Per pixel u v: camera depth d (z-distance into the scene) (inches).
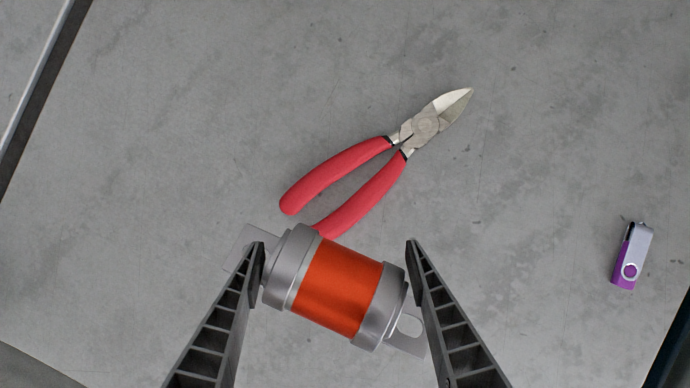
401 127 15.02
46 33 16.65
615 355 14.66
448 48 15.43
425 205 15.32
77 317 16.19
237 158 15.90
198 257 15.89
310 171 15.28
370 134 15.55
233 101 15.97
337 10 15.78
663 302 14.59
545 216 14.99
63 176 16.40
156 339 15.92
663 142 14.75
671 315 14.56
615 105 14.92
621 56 14.95
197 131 16.04
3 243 16.52
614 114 14.91
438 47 15.45
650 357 14.57
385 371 15.25
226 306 6.64
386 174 14.93
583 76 15.03
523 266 15.00
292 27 15.89
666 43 14.84
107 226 16.20
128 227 16.13
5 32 16.78
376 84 15.58
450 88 15.38
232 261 8.14
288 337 15.55
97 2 16.52
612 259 14.77
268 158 15.81
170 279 15.95
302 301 7.19
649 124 14.81
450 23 15.45
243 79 15.97
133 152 16.21
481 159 15.22
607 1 15.04
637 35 14.93
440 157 15.33
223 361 5.37
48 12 16.67
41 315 16.31
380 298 7.03
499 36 15.30
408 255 7.52
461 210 15.22
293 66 15.84
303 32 15.85
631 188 14.79
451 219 15.24
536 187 15.05
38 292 16.35
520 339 14.93
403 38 15.56
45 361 16.24
